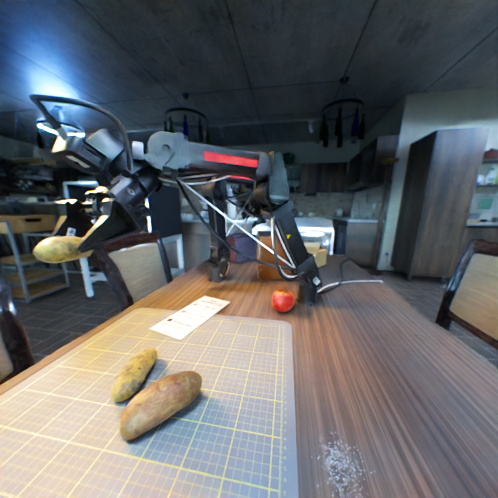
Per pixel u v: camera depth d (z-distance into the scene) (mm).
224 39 2046
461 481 216
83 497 199
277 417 278
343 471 223
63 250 247
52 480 212
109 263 842
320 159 5101
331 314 563
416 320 535
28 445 243
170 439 250
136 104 3316
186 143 379
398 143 3144
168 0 1669
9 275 2402
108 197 310
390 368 370
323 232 1822
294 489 206
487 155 2854
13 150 5026
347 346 430
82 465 224
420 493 206
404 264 3112
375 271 3335
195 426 265
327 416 283
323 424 272
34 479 212
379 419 279
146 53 2235
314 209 5384
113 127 4246
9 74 2598
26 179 5026
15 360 593
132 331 472
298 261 562
